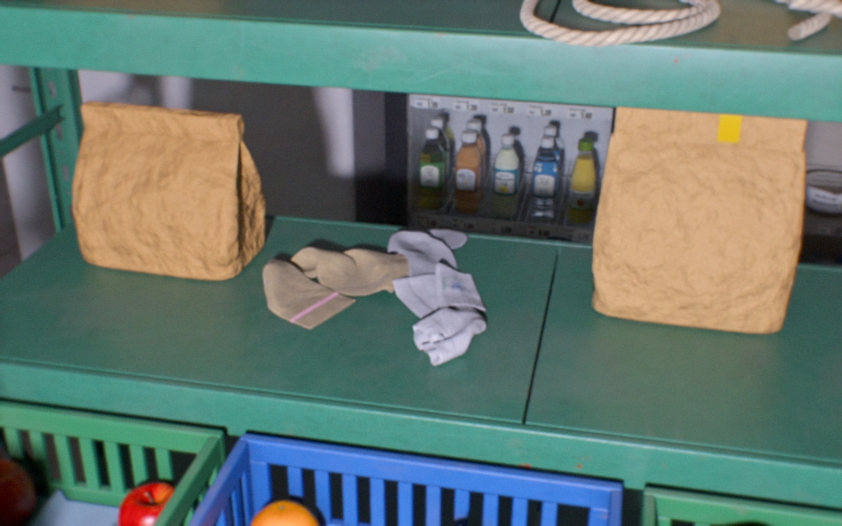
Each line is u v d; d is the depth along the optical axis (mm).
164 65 952
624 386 1121
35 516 1148
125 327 1226
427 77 906
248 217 1360
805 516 988
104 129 1341
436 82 906
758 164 1174
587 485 1025
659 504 1016
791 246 1171
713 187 1179
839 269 1371
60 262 1376
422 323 1205
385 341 1201
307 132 2595
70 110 1474
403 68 907
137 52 952
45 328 1223
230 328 1226
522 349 1187
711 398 1102
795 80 844
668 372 1146
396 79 913
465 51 889
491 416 1070
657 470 1037
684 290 1208
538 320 1247
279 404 1098
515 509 1056
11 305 1272
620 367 1155
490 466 1050
